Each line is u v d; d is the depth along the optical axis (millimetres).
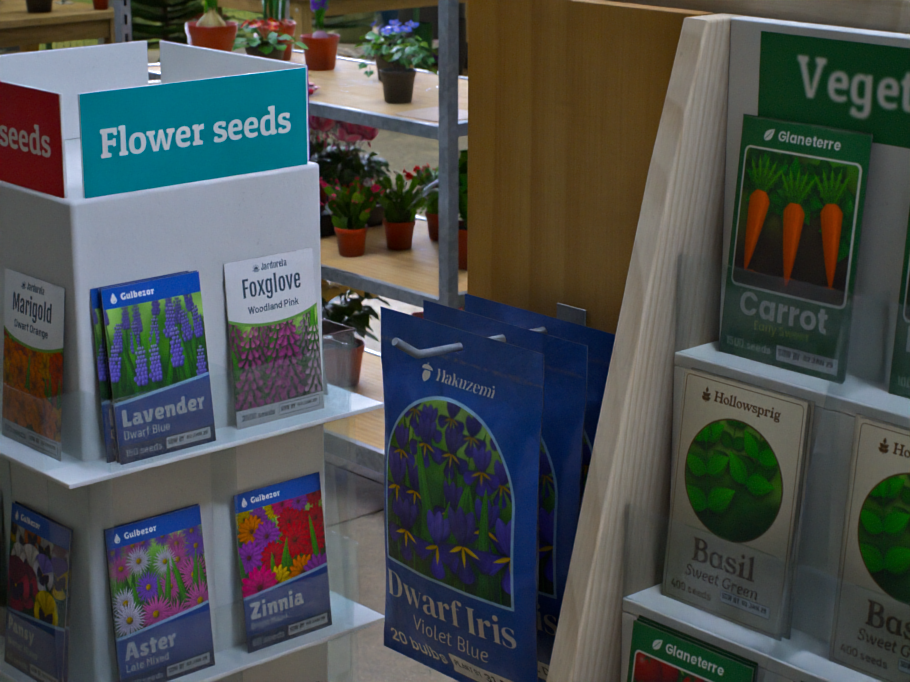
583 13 1171
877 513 1014
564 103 1196
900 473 1002
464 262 4917
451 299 4619
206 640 1576
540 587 1186
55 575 1522
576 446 1153
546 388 1166
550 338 1156
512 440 1136
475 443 1156
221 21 5391
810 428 1047
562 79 1194
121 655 1525
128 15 5433
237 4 10610
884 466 1009
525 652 1164
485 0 1231
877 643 1021
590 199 1194
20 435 1525
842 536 1039
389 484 1222
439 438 1178
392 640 1264
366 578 4661
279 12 5771
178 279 1499
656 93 1140
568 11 1180
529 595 1154
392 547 1231
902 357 1030
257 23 5186
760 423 1066
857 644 1030
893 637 1013
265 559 1605
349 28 12987
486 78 1243
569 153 1201
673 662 1090
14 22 9113
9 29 9139
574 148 1197
